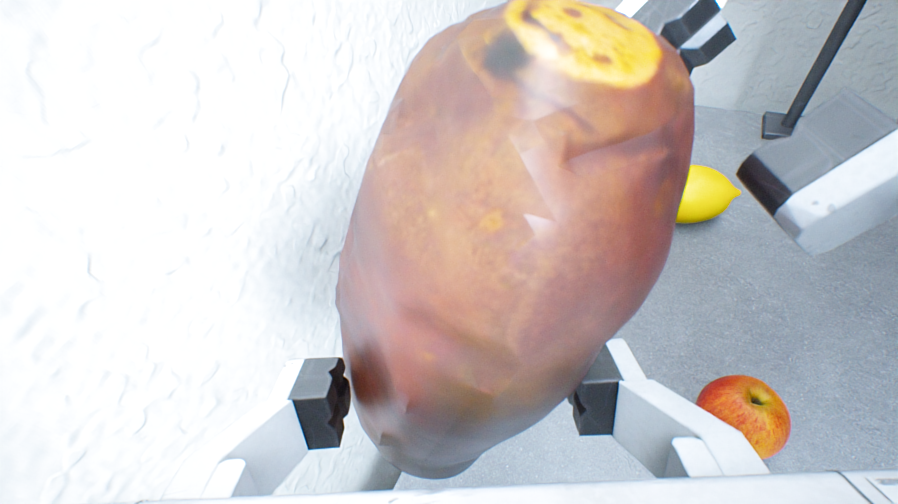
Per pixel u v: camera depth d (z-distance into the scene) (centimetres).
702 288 52.0
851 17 54.6
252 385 35.5
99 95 20.5
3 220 18.5
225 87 26.3
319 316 41.5
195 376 30.0
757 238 55.7
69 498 24.3
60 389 22.4
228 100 26.7
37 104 18.5
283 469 10.7
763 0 85.4
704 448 8.3
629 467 40.9
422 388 8.1
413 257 6.8
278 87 29.9
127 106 21.7
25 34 17.6
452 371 7.4
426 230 6.6
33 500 22.6
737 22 89.6
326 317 42.6
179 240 26.2
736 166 64.3
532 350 6.5
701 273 53.3
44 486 22.9
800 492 6.7
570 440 42.9
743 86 97.5
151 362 26.7
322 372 11.4
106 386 24.5
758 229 56.6
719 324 48.9
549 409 8.3
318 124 34.4
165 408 28.5
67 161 20.0
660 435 9.5
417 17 43.1
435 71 6.7
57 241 20.5
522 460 42.3
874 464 38.8
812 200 6.4
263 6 27.2
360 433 56.9
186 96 24.3
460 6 50.7
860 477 6.8
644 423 9.8
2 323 19.4
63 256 20.9
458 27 7.0
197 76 24.5
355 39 35.7
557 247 5.7
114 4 20.1
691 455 8.2
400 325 7.7
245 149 28.8
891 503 6.4
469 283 6.2
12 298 19.5
